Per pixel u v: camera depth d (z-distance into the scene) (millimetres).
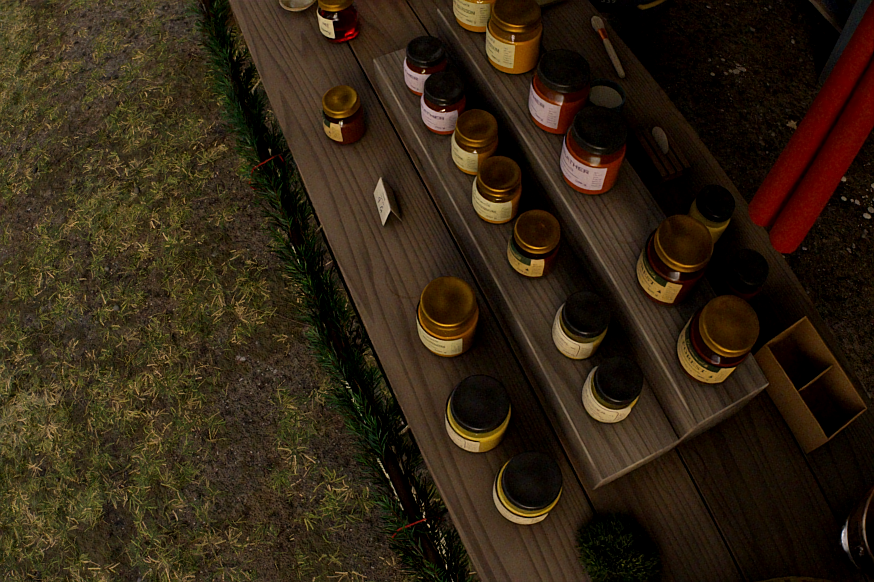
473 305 913
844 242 1951
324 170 1135
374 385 1109
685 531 865
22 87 2363
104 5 2537
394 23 1282
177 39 2409
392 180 1122
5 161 2203
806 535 848
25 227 2073
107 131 2230
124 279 1974
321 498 1686
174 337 1888
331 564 1612
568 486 902
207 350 1868
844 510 858
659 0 2171
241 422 1777
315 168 1138
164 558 1618
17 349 1882
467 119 994
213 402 1802
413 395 966
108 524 1656
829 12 2136
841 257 1928
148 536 1643
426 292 923
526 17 967
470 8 1040
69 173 2159
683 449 915
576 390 896
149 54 2384
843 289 1881
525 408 952
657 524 872
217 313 1916
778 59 2289
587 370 908
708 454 910
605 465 851
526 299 955
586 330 847
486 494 902
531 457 824
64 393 1819
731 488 887
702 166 1119
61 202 2109
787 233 403
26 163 2192
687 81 2239
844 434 907
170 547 1631
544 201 1016
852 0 2173
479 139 977
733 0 2429
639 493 892
